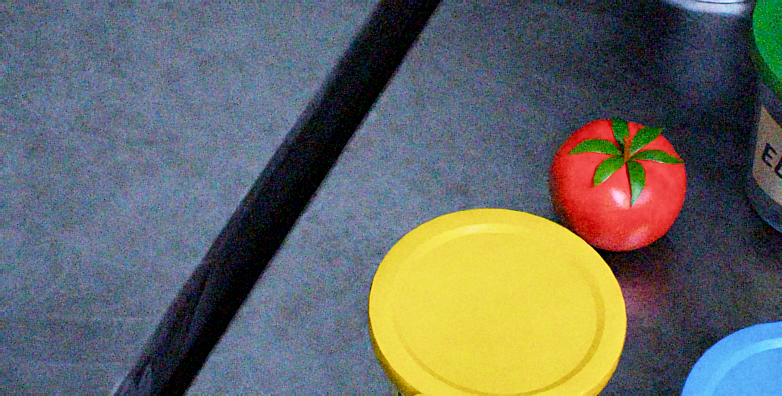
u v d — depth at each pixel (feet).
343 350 2.200
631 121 2.493
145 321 2.215
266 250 3.771
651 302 2.275
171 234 2.313
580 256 2.050
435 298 2.007
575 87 2.533
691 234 2.356
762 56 2.155
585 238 2.280
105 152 2.408
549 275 2.037
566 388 1.923
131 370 2.167
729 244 2.347
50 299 2.232
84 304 2.229
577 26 2.620
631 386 2.183
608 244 2.272
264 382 2.161
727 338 1.978
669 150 2.289
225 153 2.414
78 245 2.294
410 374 1.926
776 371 1.957
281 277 2.273
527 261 2.050
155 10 2.604
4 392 2.131
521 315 1.996
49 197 2.349
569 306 2.008
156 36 2.567
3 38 2.552
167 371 2.276
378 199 2.371
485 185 2.397
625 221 2.234
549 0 2.656
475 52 2.571
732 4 2.673
